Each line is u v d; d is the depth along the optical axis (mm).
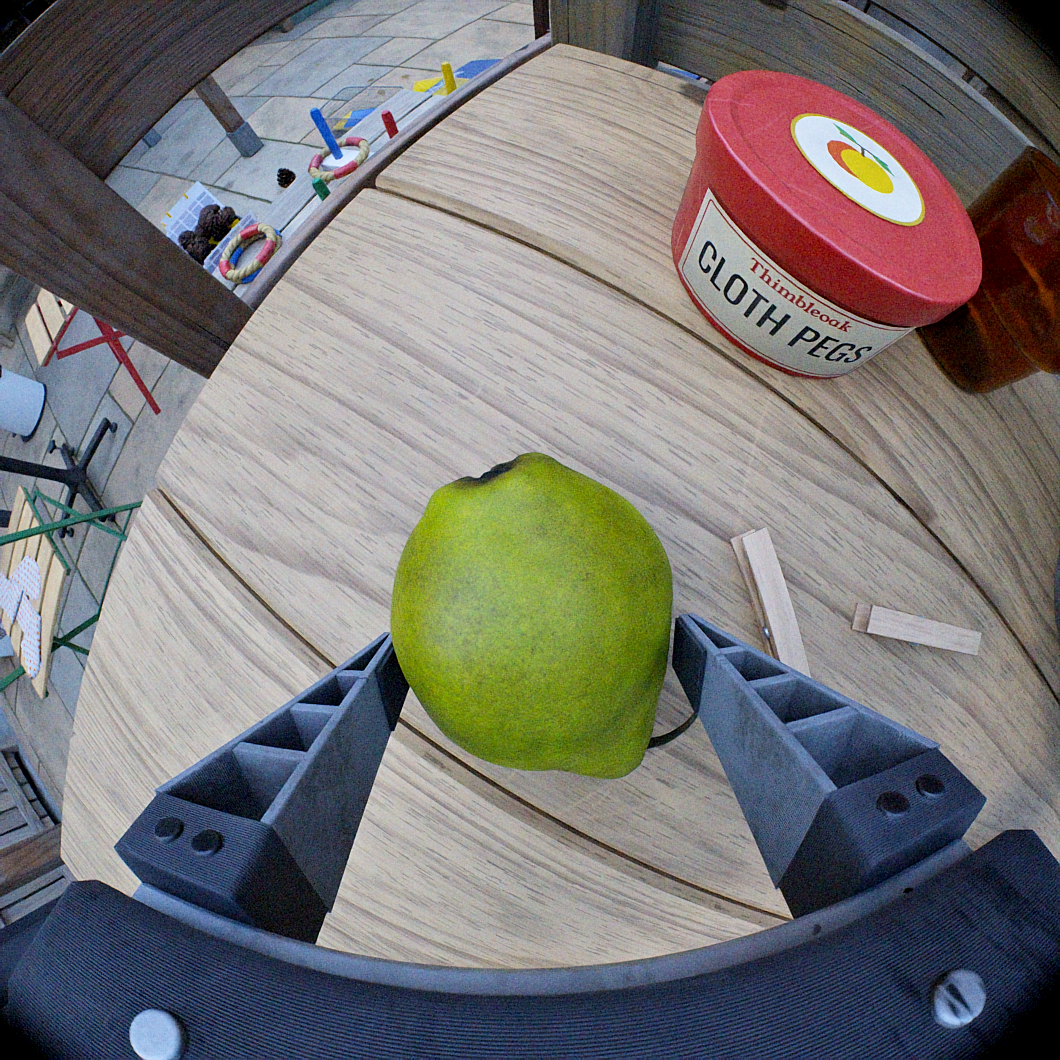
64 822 141
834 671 121
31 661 524
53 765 1013
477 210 149
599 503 86
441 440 139
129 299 159
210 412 149
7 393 947
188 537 147
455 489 86
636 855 121
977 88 364
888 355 129
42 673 526
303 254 153
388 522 138
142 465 1058
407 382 142
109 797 139
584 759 89
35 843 342
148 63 77
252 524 143
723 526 129
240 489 145
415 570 82
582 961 116
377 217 152
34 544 554
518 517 80
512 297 142
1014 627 114
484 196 148
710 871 117
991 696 109
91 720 144
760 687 65
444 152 153
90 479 1084
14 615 538
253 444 146
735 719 67
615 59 155
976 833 100
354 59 1208
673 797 122
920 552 121
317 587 138
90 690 145
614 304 139
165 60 82
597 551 79
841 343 101
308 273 152
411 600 80
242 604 141
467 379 141
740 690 66
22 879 262
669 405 134
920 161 71
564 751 80
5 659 1086
